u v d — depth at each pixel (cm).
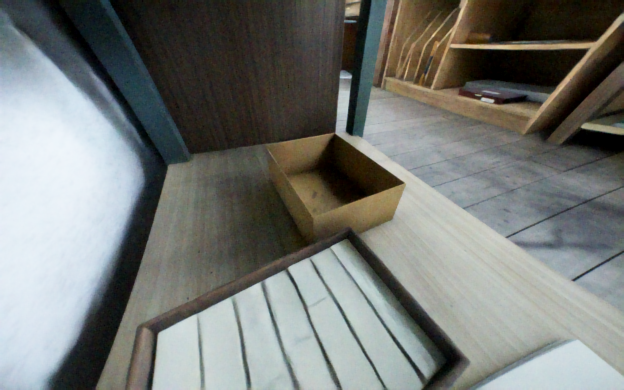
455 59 160.7
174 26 43.8
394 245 33.6
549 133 129.0
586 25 146.0
